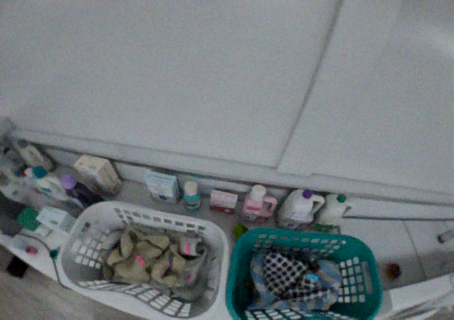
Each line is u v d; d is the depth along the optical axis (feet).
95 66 1.952
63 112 2.633
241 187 2.915
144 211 2.079
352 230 3.029
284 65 1.786
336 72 1.631
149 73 2.026
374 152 2.475
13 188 2.525
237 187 2.929
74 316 2.946
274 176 2.870
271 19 1.429
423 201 2.681
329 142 2.360
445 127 1.794
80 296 3.452
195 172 2.755
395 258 2.500
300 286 1.682
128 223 2.347
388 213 3.134
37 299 2.866
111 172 2.776
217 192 2.747
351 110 1.931
